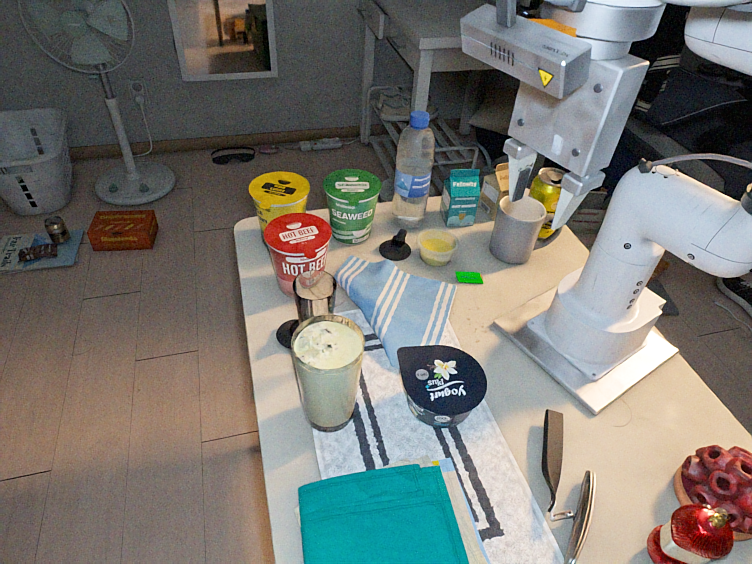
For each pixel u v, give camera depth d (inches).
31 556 46.54
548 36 12.41
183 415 57.79
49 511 49.46
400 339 29.56
